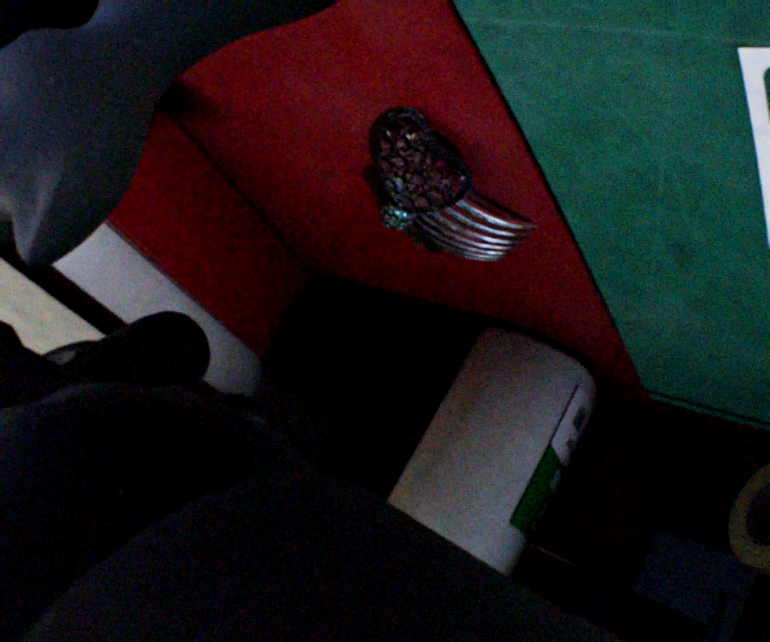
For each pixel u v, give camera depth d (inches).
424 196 8.66
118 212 11.68
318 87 8.71
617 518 46.70
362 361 18.39
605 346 10.97
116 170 3.86
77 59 3.71
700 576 58.05
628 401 12.52
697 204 5.50
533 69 5.21
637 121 5.06
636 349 8.58
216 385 15.34
